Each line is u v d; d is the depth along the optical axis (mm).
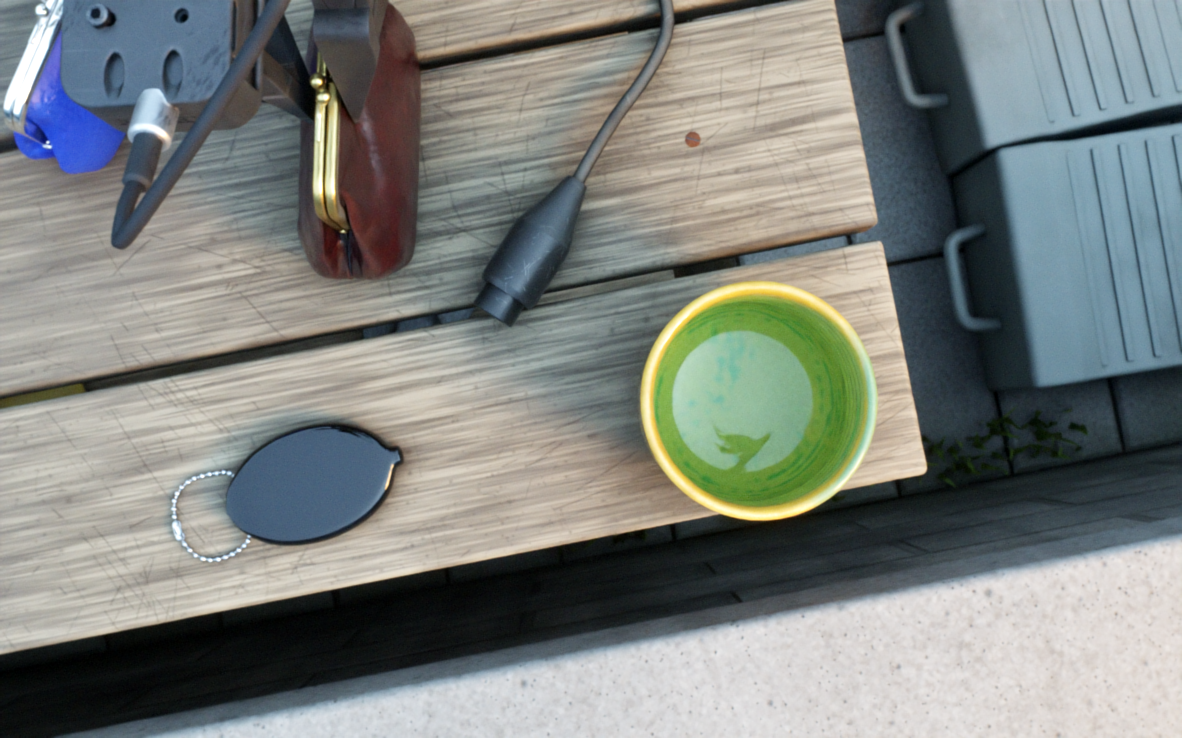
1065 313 1027
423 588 1141
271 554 580
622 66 589
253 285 585
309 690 622
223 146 587
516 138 588
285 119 588
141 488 581
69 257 585
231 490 571
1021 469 1145
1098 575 586
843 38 1161
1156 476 959
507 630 825
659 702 583
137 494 581
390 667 770
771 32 590
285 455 571
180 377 584
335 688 614
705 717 583
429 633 878
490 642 790
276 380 583
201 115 306
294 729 582
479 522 581
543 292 572
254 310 585
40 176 587
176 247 586
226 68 342
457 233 586
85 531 581
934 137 1148
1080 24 1049
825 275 586
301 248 586
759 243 587
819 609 587
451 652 781
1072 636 585
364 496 571
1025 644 585
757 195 587
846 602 588
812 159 588
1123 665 585
